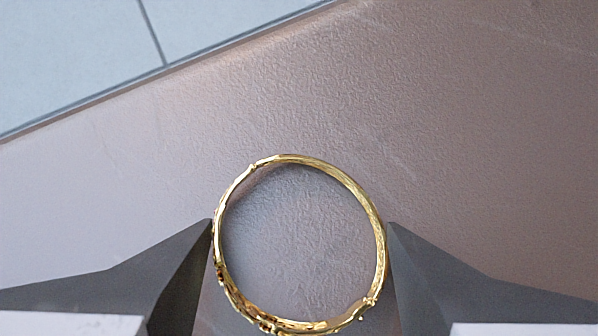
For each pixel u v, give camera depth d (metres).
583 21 0.157
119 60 0.865
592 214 0.153
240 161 0.150
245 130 0.151
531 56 0.156
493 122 0.154
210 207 0.149
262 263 0.148
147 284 0.094
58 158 0.149
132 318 0.080
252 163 0.150
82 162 0.149
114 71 0.863
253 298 0.148
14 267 0.146
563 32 0.157
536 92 0.155
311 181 0.151
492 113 0.154
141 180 0.149
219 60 0.153
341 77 0.153
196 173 0.150
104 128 0.150
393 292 0.149
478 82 0.154
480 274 0.102
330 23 0.154
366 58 0.154
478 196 0.152
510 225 0.152
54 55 0.862
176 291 0.102
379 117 0.153
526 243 0.151
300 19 0.159
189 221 0.149
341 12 0.155
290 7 0.882
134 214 0.148
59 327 0.078
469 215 0.151
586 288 0.151
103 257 0.147
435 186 0.152
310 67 0.153
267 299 0.148
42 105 0.855
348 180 0.143
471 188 0.152
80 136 0.149
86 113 0.152
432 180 0.152
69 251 0.147
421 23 0.155
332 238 0.150
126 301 0.087
